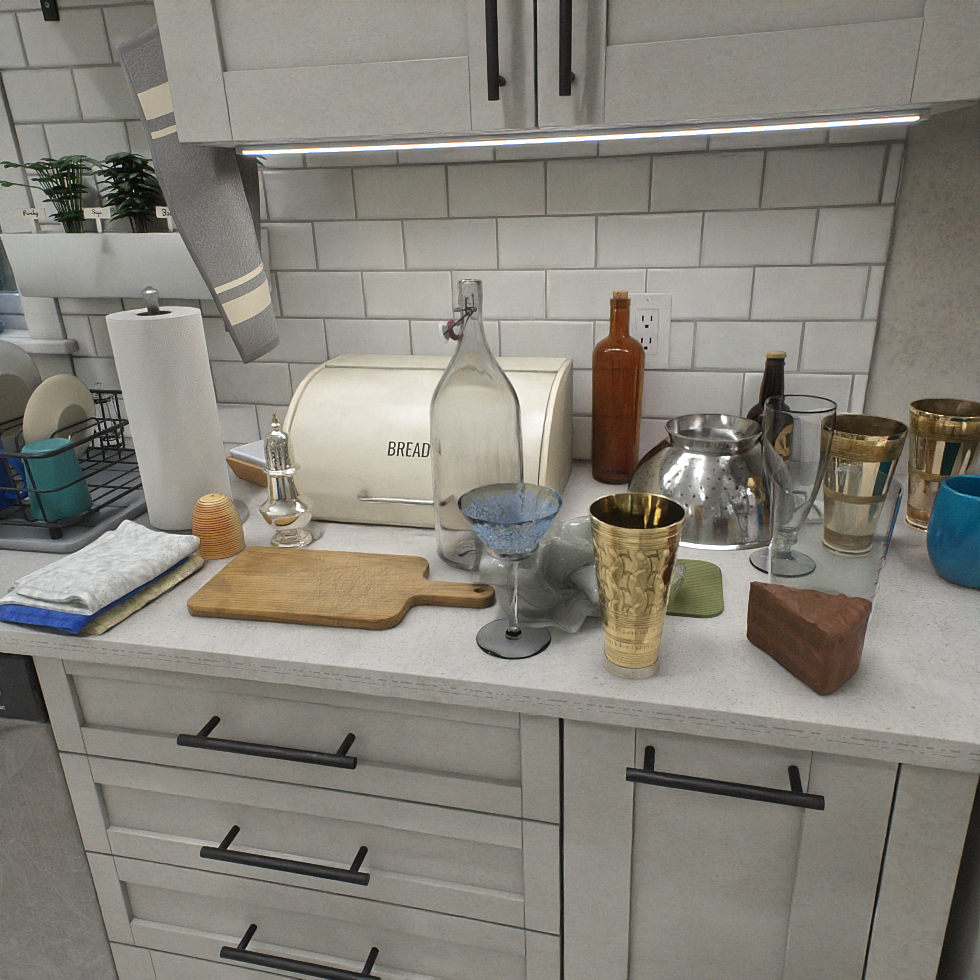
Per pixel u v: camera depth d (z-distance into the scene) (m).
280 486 0.990
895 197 1.064
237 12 0.873
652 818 0.792
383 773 0.844
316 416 1.099
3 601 0.872
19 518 1.134
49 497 1.055
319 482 1.078
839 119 0.822
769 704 0.690
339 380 1.143
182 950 1.035
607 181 1.137
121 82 1.253
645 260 1.164
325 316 1.315
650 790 0.780
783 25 0.761
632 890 0.832
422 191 1.203
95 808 0.973
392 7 0.834
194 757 0.902
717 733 0.693
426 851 0.882
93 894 1.046
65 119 1.296
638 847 0.809
